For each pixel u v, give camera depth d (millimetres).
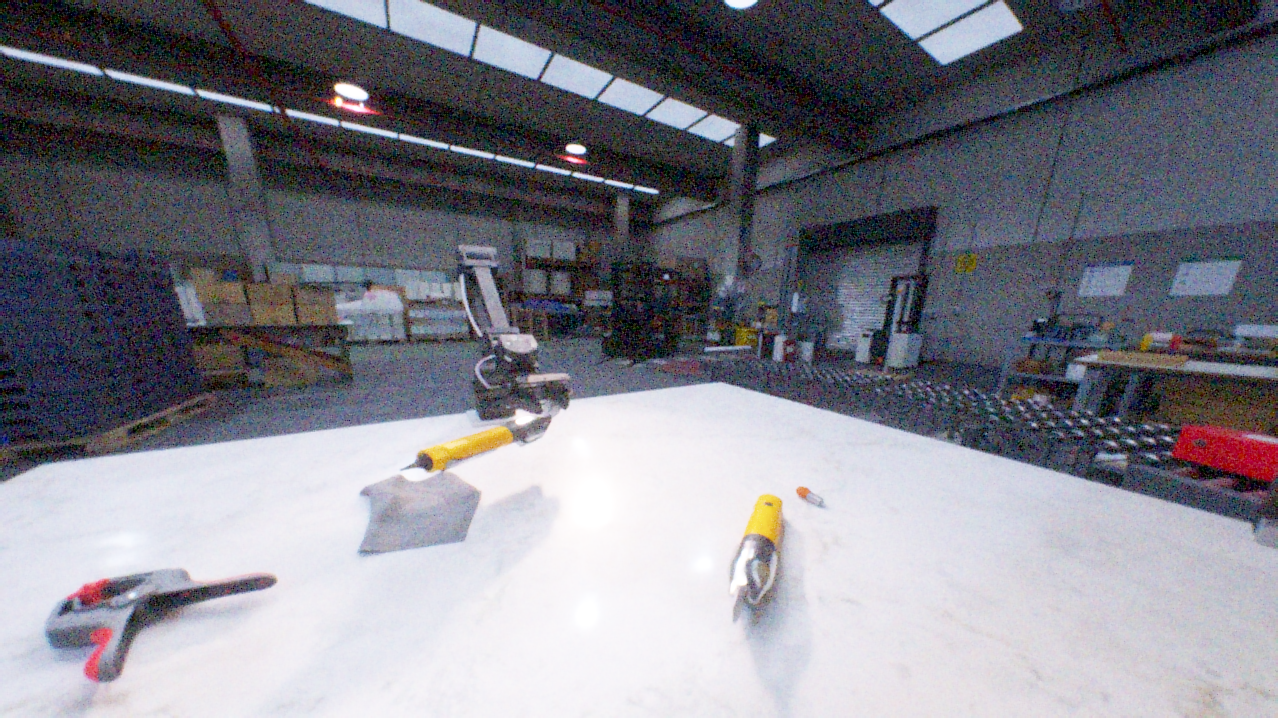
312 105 6393
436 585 391
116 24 5191
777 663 312
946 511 556
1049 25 4977
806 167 8743
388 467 665
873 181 7545
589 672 301
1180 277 4658
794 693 288
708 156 9525
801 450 785
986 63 5760
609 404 1119
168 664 301
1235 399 2521
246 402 3279
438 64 6056
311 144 8989
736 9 4817
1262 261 4201
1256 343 4285
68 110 7220
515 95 6913
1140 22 4701
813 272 8845
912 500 587
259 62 5950
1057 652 328
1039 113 5517
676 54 5095
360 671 298
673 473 664
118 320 2351
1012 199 5861
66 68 6449
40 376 1992
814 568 428
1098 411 2893
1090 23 4929
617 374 4974
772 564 384
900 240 7230
